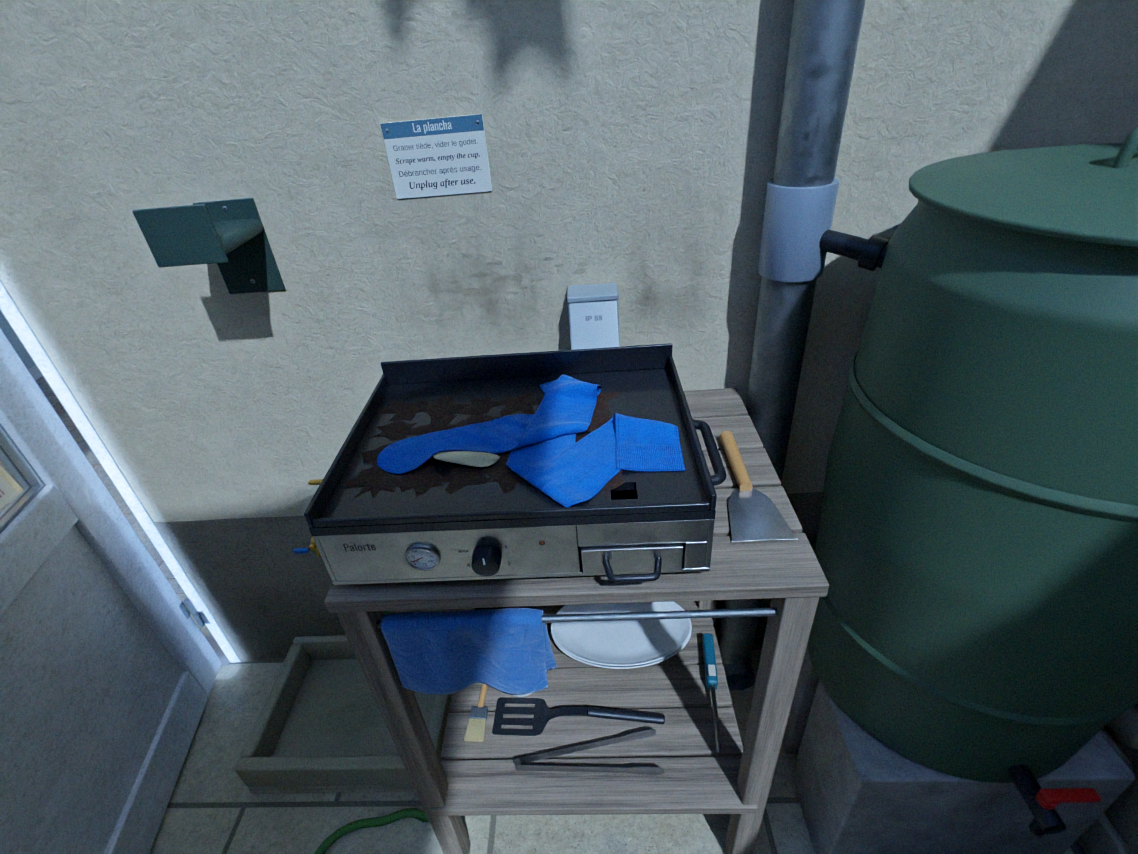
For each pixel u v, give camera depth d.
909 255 0.651
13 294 1.005
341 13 0.768
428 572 0.683
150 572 1.331
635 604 1.302
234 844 1.214
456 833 1.074
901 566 0.735
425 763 0.925
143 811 1.196
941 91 0.798
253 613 1.470
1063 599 0.624
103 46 0.797
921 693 0.809
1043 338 0.531
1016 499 0.601
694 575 0.688
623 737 1.067
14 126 0.856
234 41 0.789
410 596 0.698
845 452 0.808
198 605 1.457
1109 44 0.763
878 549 0.761
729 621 1.304
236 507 1.270
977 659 0.721
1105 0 0.738
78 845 1.042
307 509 0.641
